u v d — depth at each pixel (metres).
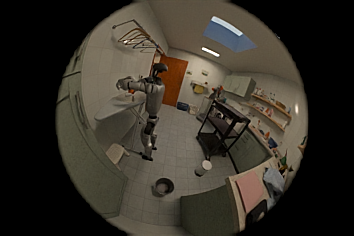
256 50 0.519
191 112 3.040
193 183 0.876
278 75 0.497
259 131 1.160
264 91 1.104
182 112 3.000
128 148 1.027
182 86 3.031
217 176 1.029
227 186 0.220
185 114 2.917
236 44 0.952
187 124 2.326
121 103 0.574
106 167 0.277
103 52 0.243
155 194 0.605
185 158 1.274
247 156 0.997
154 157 1.112
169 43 1.770
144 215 0.278
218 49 1.371
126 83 0.384
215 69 2.599
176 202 0.570
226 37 0.895
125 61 0.668
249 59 0.982
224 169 1.181
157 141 1.434
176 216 0.374
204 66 2.563
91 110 0.391
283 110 0.492
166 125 1.981
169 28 0.870
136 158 0.969
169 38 1.400
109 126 0.760
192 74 2.763
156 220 0.262
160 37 1.142
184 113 2.972
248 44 0.605
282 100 0.554
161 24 0.692
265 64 0.653
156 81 0.570
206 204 0.256
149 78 0.627
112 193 0.225
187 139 1.744
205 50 1.662
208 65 2.529
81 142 0.109
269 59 0.414
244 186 0.177
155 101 0.599
